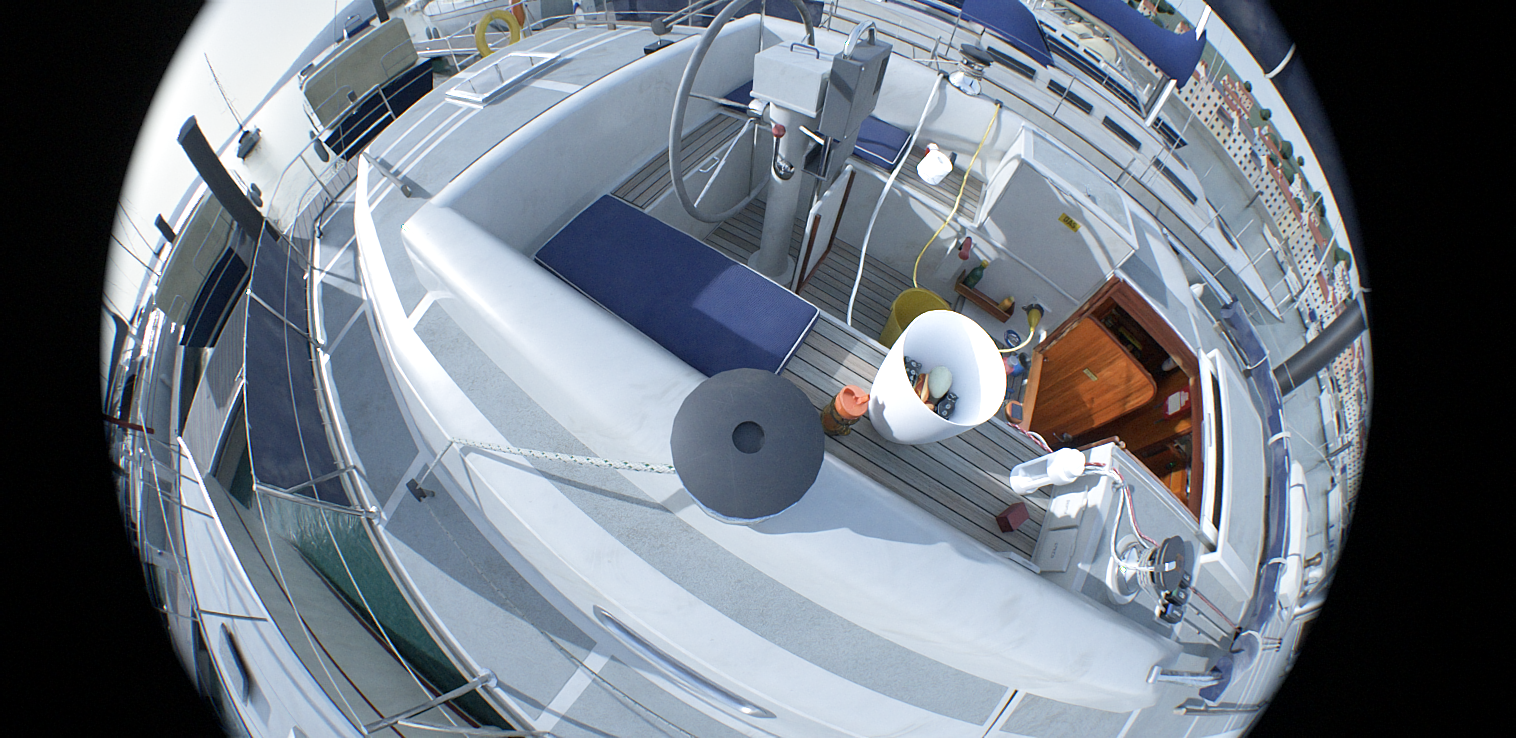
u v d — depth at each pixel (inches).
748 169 69.50
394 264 39.16
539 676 33.46
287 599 33.54
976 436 36.41
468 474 33.51
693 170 53.60
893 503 21.67
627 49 64.03
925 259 62.72
